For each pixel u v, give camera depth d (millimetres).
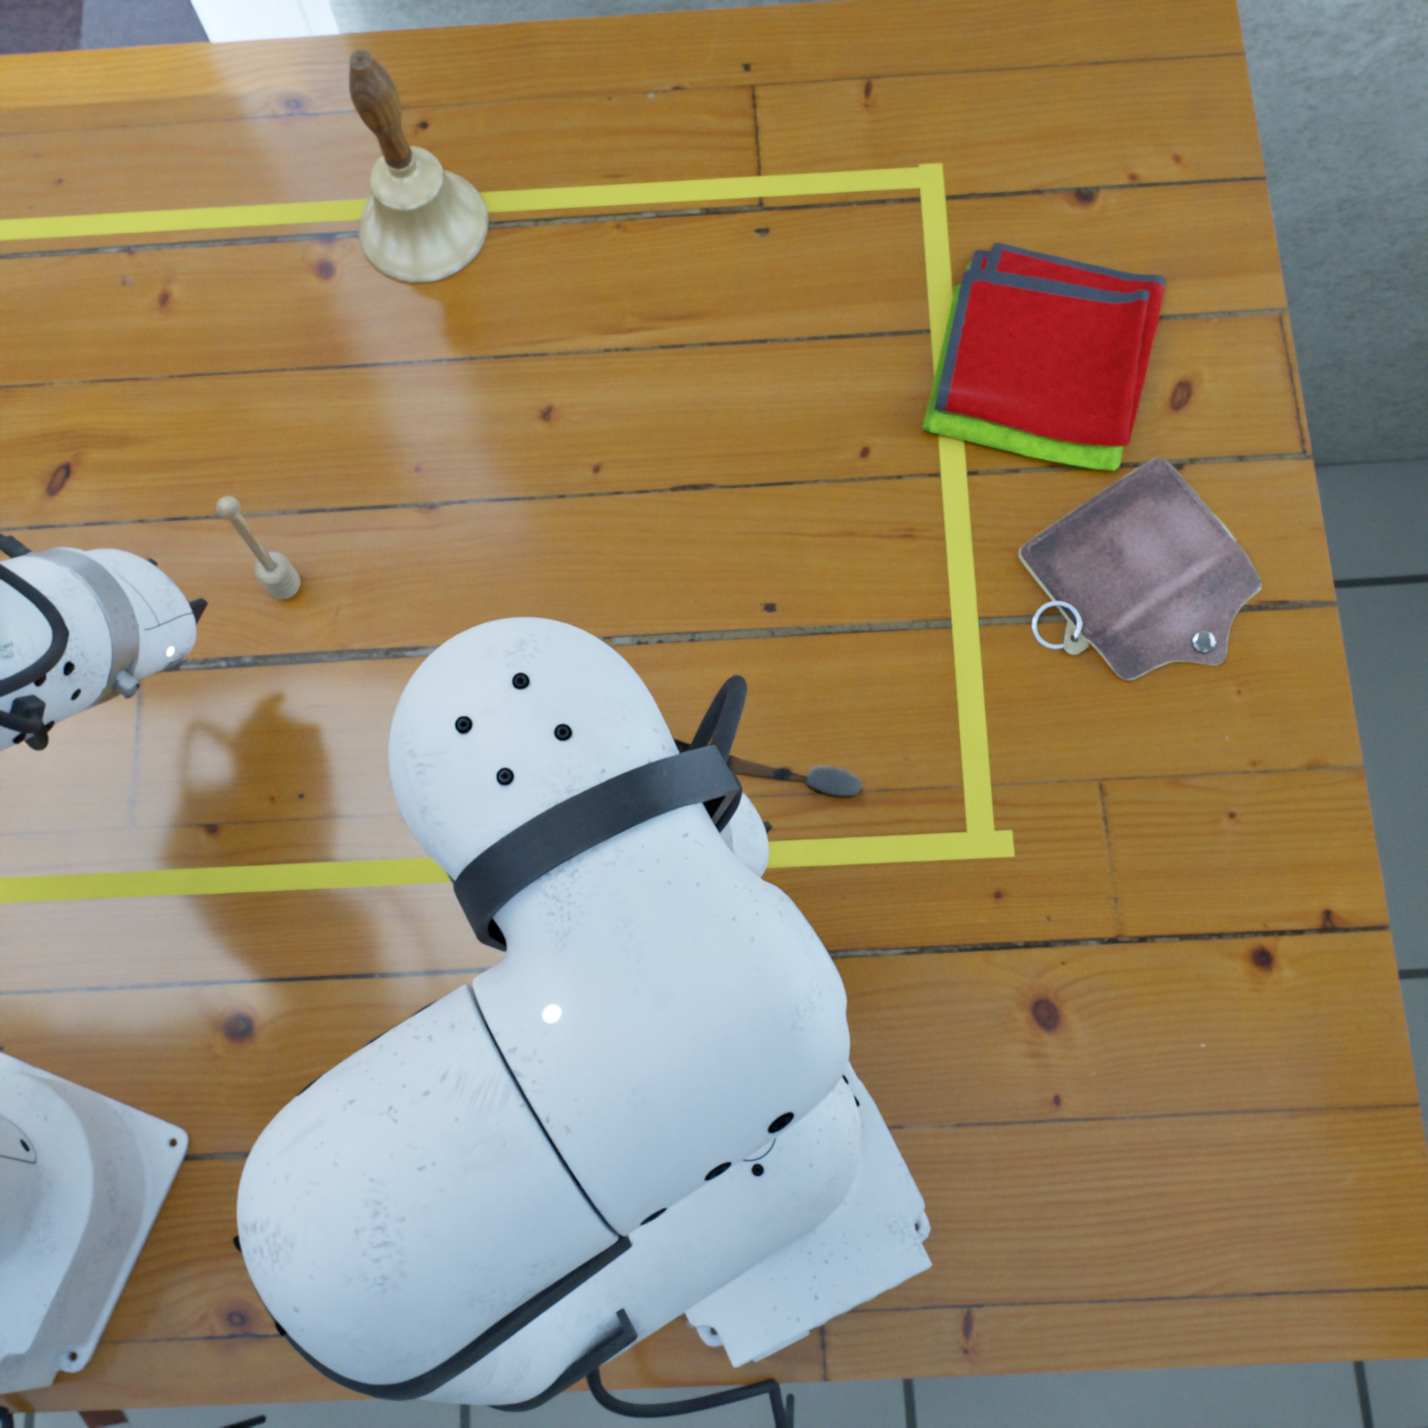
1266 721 935
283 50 1107
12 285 1061
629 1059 417
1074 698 944
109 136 1092
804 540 982
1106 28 1082
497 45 1100
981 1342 842
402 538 994
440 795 447
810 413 1007
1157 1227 855
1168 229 1034
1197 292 1020
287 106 1093
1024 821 924
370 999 910
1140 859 914
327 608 982
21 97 1105
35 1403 854
